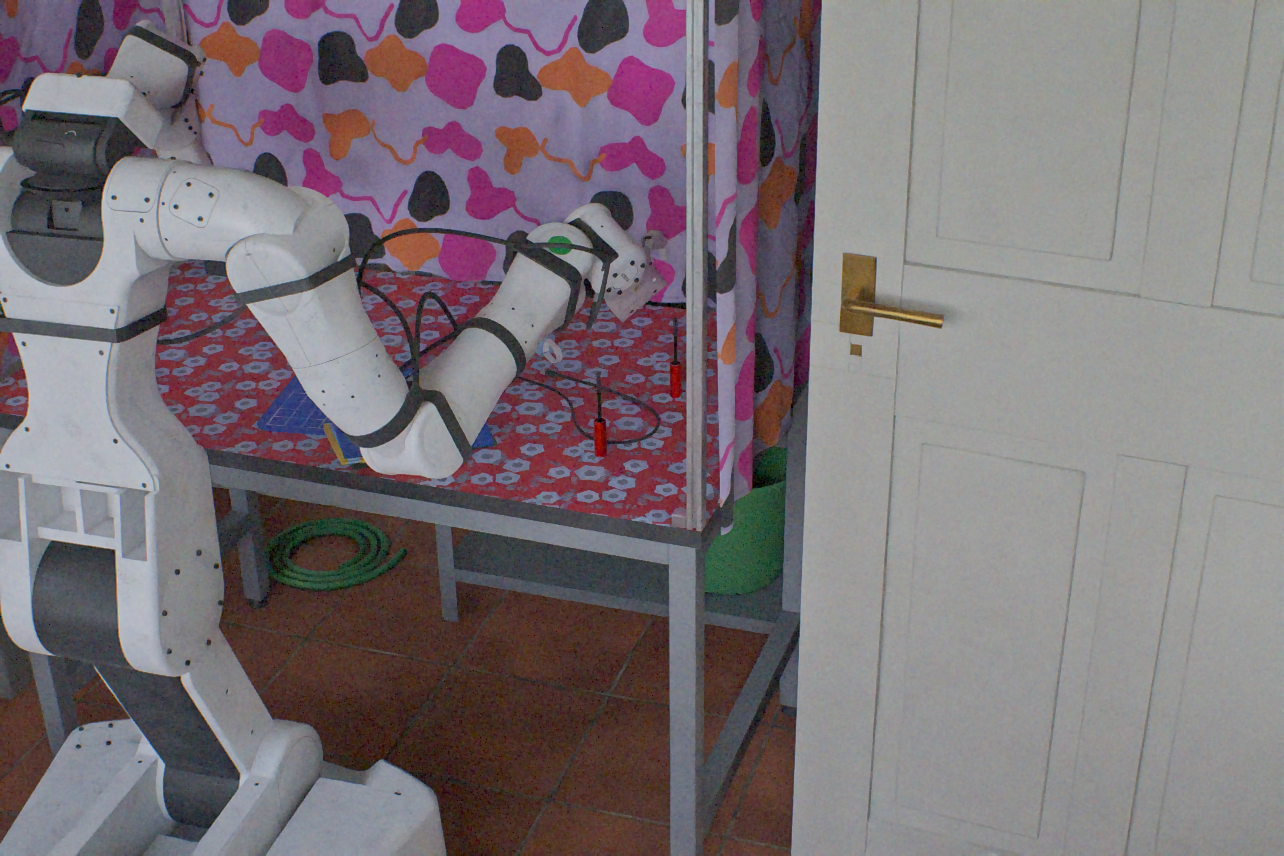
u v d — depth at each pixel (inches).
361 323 67.17
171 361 100.29
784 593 110.92
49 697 104.65
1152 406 75.68
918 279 77.55
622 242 79.07
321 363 66.62
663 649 122.50
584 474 87.31
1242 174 70.04
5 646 116.08
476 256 110.13
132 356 69.05
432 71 104.93
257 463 89.66
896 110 74.45
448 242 109.94
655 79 100.65
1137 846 86.82
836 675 89.21
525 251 76.80
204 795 83.54
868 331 79.54
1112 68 70.10
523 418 93.05
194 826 87.96
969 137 73.86
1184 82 68.99
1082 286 74.96
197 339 103.08
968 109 73.33
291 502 142.23
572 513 84.13
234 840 79.12
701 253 75.37
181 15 108.64
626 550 84.52
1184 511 77.69
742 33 74.04
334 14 105.85
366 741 113.29
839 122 75.75
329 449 90.09
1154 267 72.89
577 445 90.16
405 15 104.43
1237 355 73.09
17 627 72.06
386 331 103.76
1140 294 73.66
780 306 86.95
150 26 89.62
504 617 126.44
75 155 65.74
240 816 80.14
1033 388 77.62
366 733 114.07
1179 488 76.88
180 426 71.59
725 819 105.86
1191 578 79.02
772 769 110.19
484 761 111.29
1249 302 72.26
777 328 87.16
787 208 85.35
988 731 87.15
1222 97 68.64
